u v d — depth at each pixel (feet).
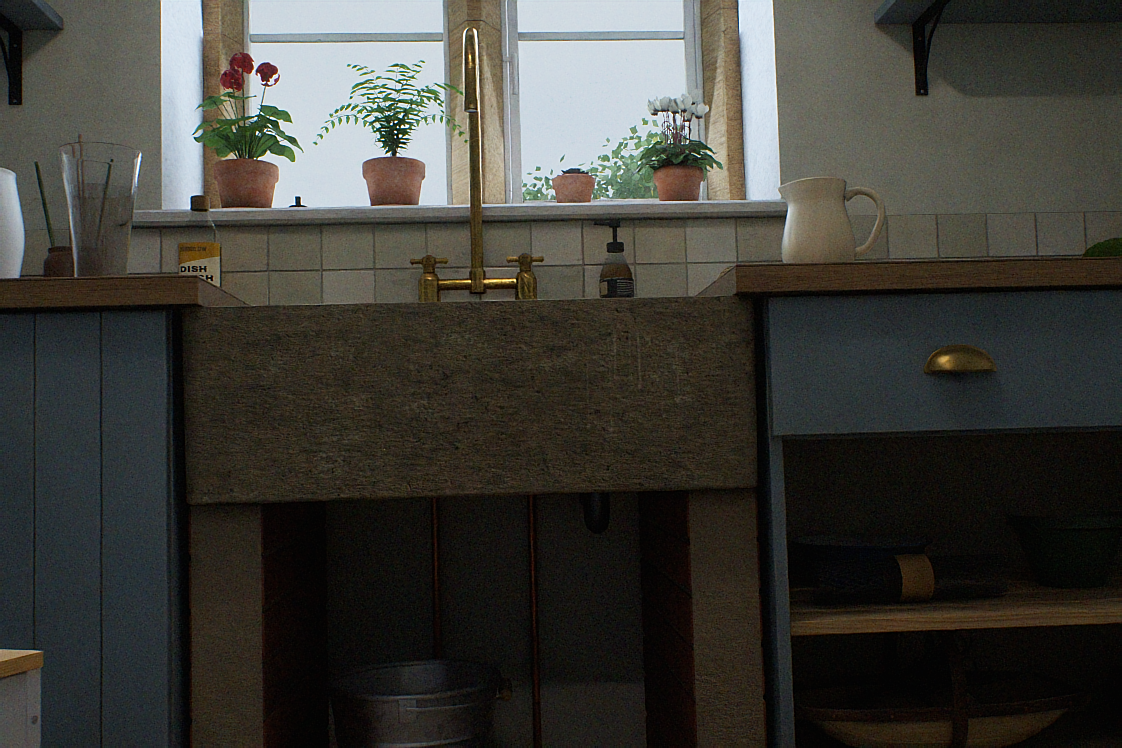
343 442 4.917
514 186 8.319
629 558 6.901
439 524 6.852
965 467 6.990
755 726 5.064
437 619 6.676
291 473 4.897
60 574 4.809
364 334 4.948
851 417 5.047
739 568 5.109
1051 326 5.127
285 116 7.504
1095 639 6.960
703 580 5.097
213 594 4.973
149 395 4.882
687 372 5.018
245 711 4.946
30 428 4.845
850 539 6.673
